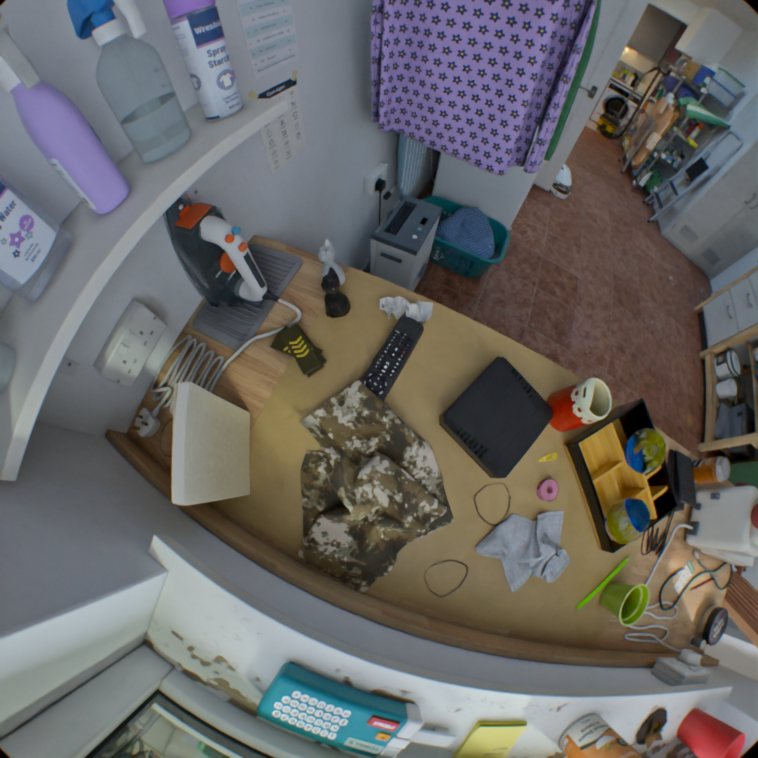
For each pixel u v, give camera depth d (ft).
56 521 0.545
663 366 5.110
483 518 1.539
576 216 6.407
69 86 0.389
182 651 0.677
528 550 1.398
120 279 1.187
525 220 6.156
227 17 0.682
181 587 0.772
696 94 3.575
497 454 1.502
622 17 1.681
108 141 0.698
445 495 1.584
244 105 0.889
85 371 1.160
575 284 5.627
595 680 0.841
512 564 1.449
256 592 1.016
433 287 5.421
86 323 1.072
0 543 0.296
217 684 0.642
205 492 1.073
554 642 1.253
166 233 1.347
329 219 3.169
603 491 1.530
